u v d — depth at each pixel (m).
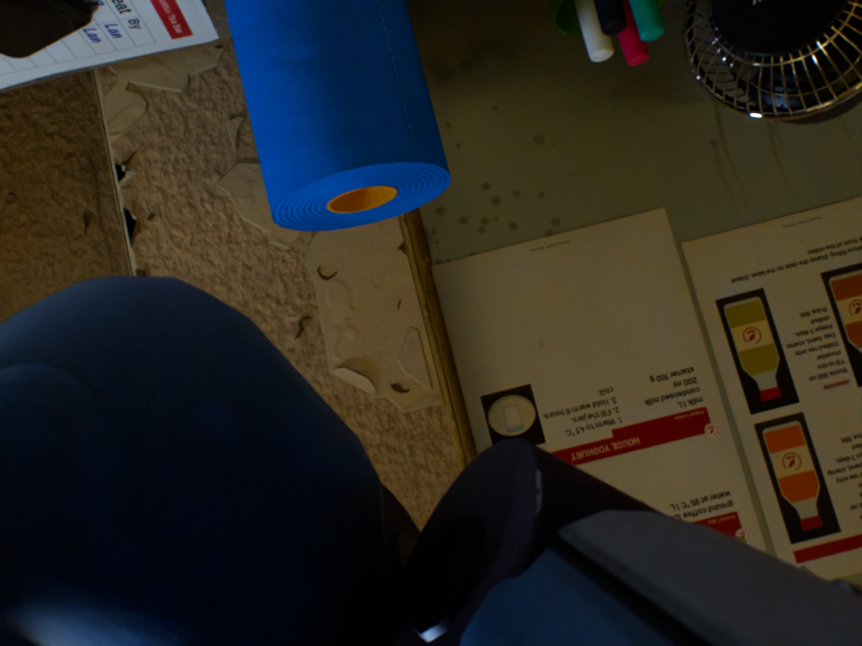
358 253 0.629
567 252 0.738
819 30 0.480
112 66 0.661
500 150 0.756
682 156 0.747
